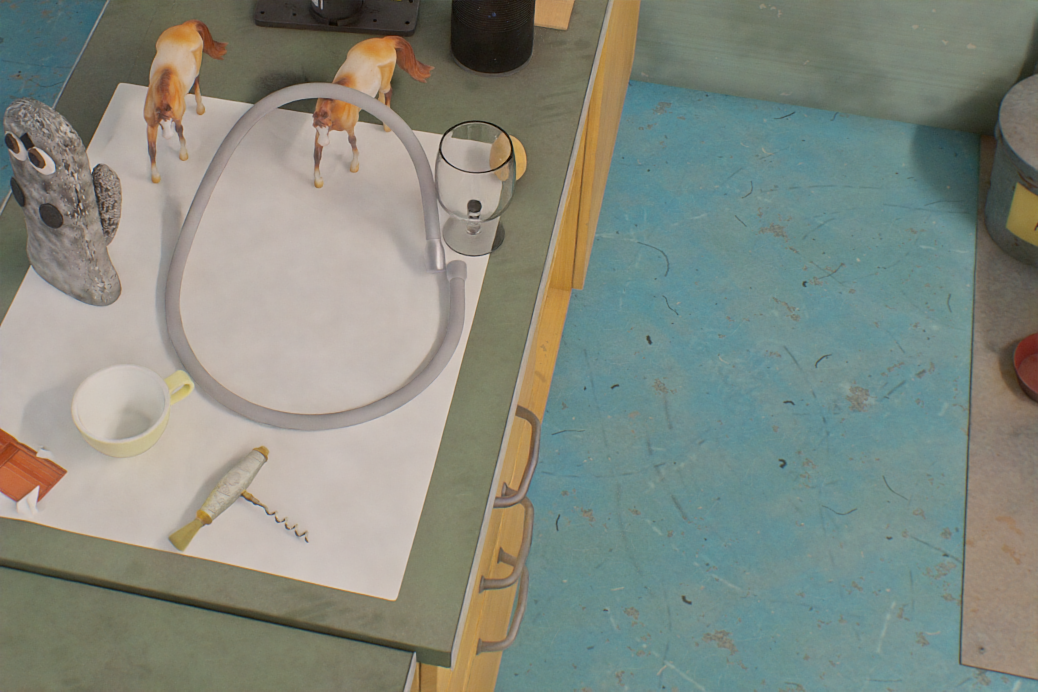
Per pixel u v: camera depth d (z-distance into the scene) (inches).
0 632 68.31
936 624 109.12
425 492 71.73
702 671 107.22
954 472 116.24
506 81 87.02
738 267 127.64
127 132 84.92
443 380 75.30
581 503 114.95
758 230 129.90
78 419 71.39
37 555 70.04
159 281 78.96
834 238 129.34
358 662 67.36
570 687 106.62
